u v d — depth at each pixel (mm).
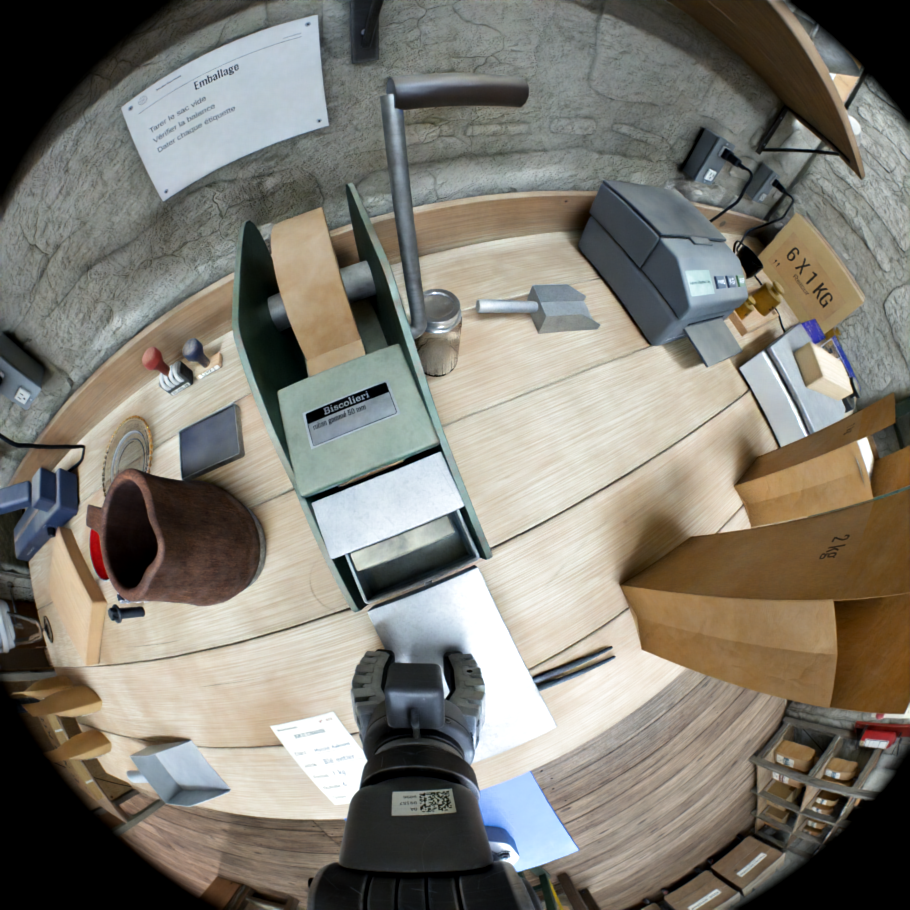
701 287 343
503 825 257
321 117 197
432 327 304
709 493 386
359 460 213
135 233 172
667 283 360
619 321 462
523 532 359
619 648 311
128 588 125
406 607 211
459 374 399
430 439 223
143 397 338
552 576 334
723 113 268
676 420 417
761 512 353
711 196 538
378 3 68
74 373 222
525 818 265
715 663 187
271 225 302
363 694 128
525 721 187
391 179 157
